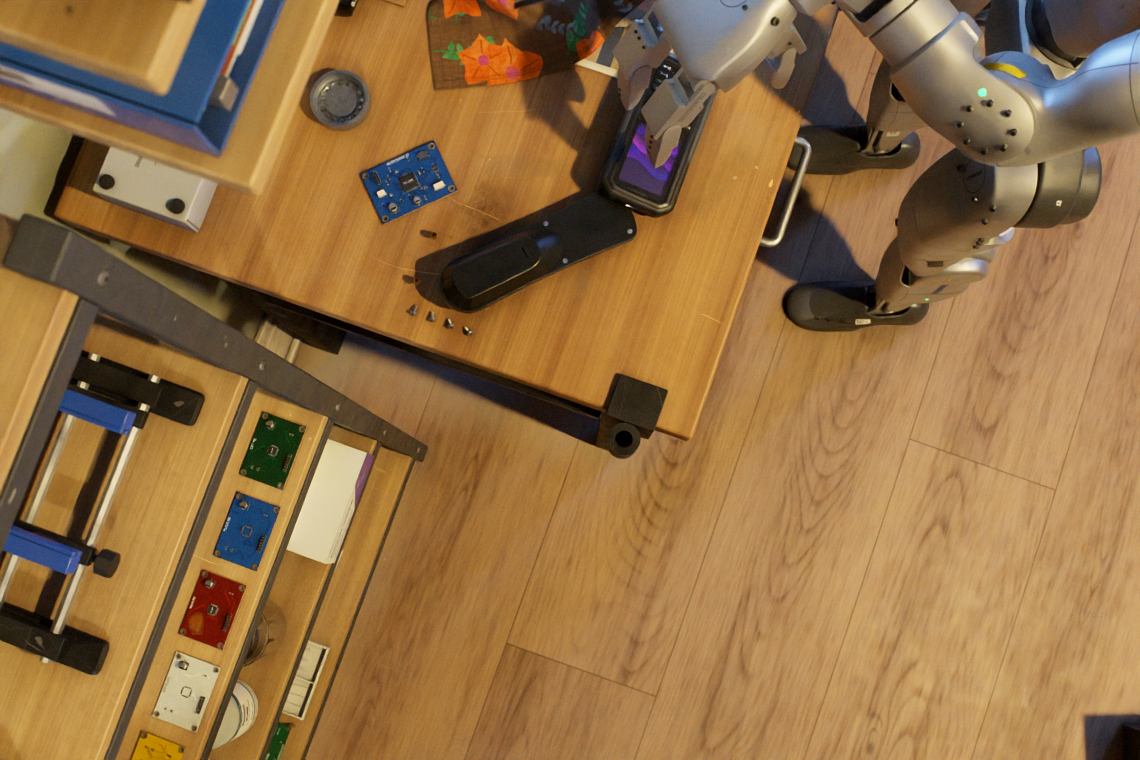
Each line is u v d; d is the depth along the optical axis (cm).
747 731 177.5
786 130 101.6
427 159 101.2
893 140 176.9
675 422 98.7
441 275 97.7
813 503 181.5
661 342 99.5
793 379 183.7
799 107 101.8
